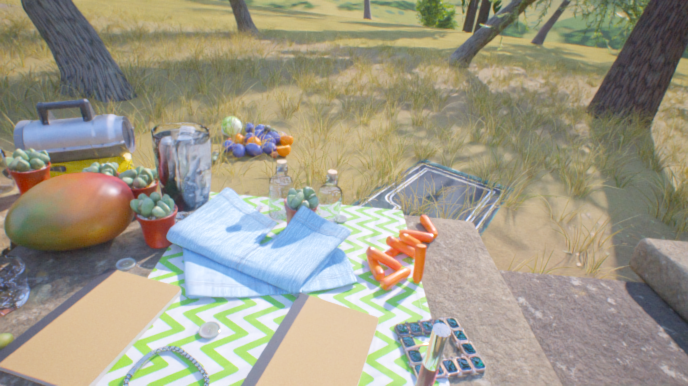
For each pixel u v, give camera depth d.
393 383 0.396
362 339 0.432
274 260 0.514
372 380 0.396
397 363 0.418
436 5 47.998
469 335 0.468
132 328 0.409
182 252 0.541
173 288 0.468
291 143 2.872
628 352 0.576
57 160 1.948
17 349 0.373
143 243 0.550
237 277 0.503
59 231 0.463
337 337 0.431
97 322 0.411
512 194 2.416
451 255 0.615
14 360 0.363
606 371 0.540
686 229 2.411
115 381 0.363
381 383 0.394
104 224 0.495
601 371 0.539
